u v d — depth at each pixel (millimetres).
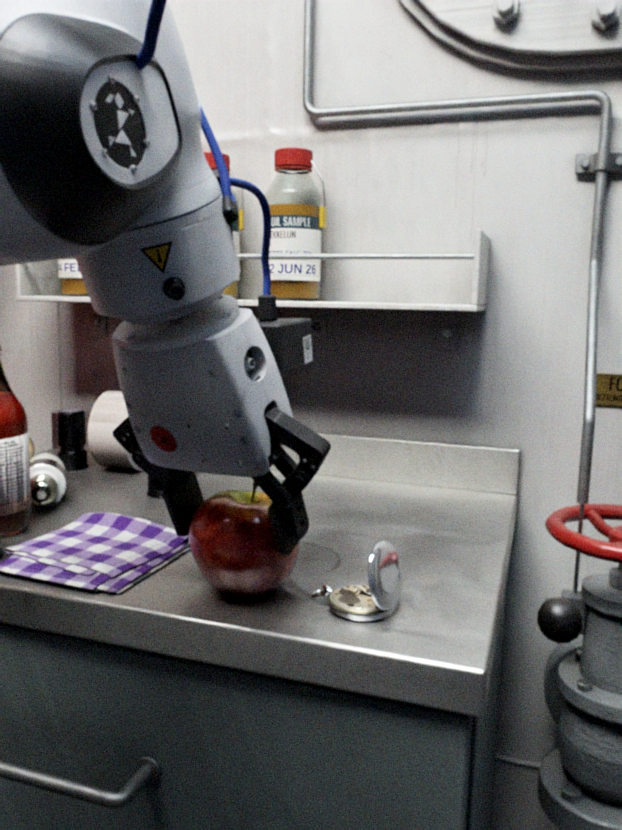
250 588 481
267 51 804
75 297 810
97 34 279
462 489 797
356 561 573
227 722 473
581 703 621
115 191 280
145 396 438
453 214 764
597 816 619
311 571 550
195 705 480
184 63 355
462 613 481
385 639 442
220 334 400
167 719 489
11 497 606
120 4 314
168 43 341
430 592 515
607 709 605
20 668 525
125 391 448
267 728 464
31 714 528
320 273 821
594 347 657
